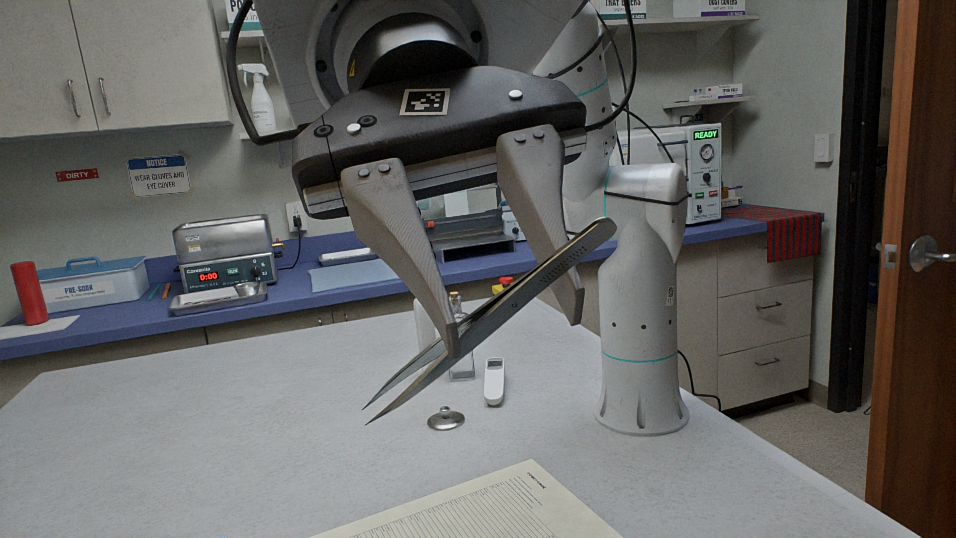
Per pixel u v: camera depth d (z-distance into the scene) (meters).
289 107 0.320
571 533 0.747
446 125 0.241
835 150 2.462
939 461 1.499
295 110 0.322
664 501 0.792
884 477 1.442
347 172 0.229
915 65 1.225
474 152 0.248
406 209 0.214
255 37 2.033
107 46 1.821
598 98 0.837
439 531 0.773
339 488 0.891
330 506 0.848
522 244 2.388
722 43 2.879
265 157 2.322
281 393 1.257
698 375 2.480
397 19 0.273
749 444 0.908
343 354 1.456
